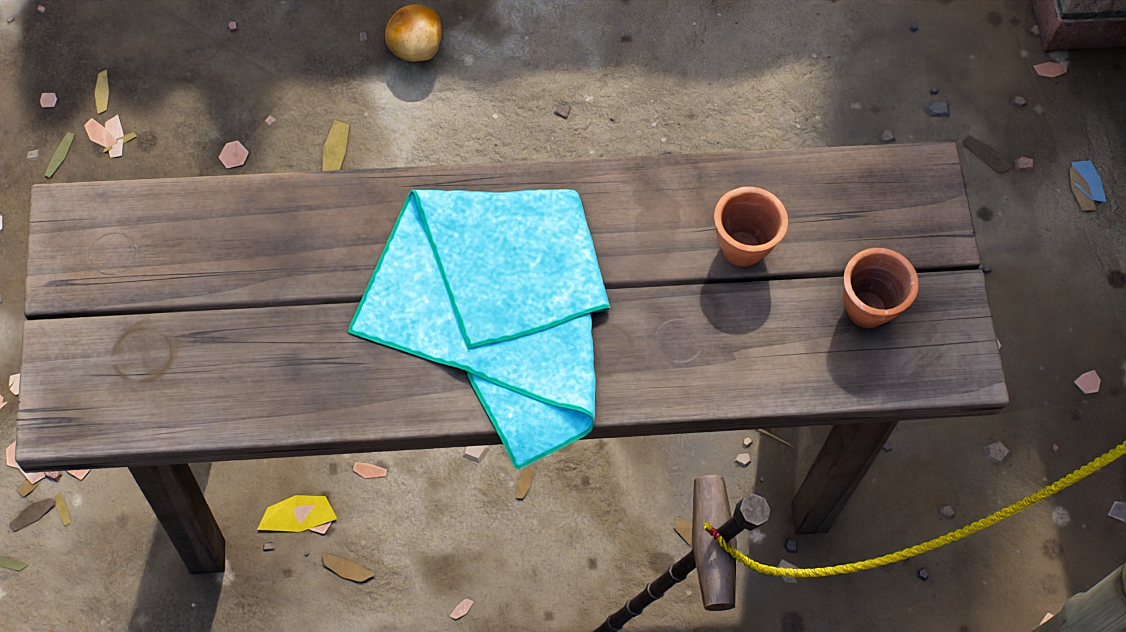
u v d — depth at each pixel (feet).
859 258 4.907
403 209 5.134
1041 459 6.498
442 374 4.918
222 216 5.103
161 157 6.876
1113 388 6.639
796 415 4.925
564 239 5.068
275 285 5.013
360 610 6.121
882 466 6.454
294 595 6.133
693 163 5.260
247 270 5.030
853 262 4.901
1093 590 5.326
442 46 7.170
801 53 7.241
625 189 5.209
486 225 5.079
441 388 4.899
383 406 4.867
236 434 4.809
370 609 6.125
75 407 4.821
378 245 5.086
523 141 6.990
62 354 4.888
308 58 7.111
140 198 5.116
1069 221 6.952
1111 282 6.840
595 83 7.127
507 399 4.886
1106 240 6.922
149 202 5.111
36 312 4.942
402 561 6.206
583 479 6.374
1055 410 6.587
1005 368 6.655
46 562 6.141
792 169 5.268
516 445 4.848
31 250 5.024
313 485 6.313
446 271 5.038
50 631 6.031
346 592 6.147
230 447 4.795
